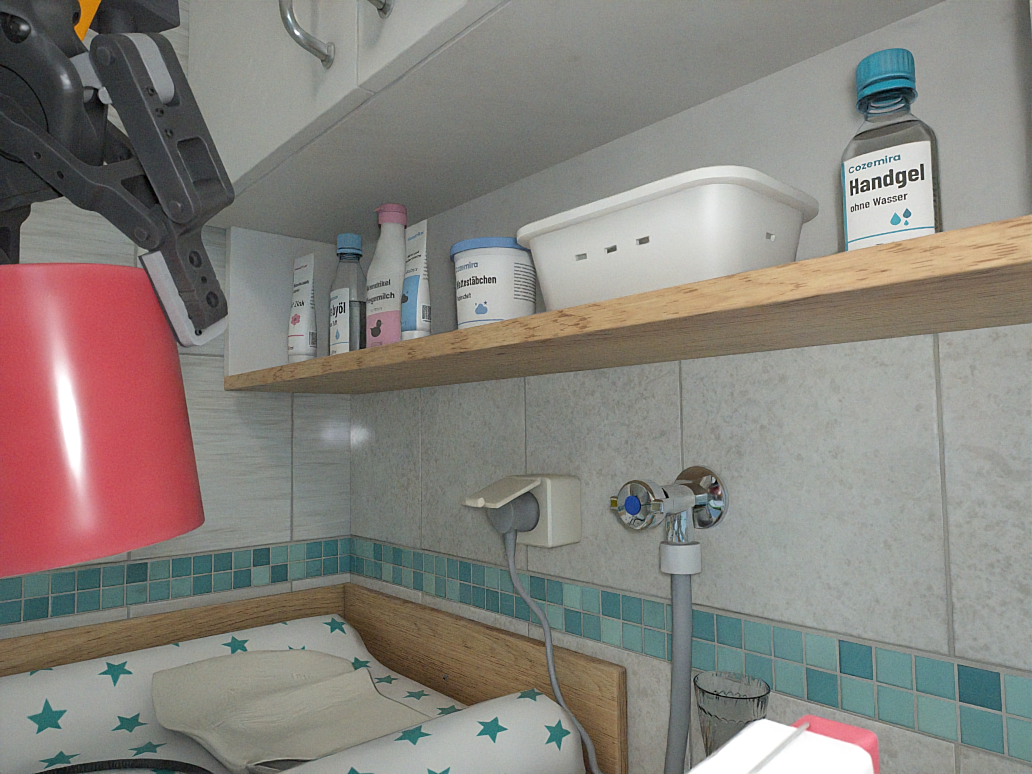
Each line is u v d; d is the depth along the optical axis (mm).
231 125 759
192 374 897
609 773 623
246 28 735
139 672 741
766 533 539
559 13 453
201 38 849
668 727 601
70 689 697
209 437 906
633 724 629
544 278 503
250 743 603
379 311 754
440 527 859
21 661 744
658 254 429
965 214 433
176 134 232
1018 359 421
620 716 621
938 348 455
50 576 785
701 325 403
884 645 474
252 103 715
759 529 543
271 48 682
